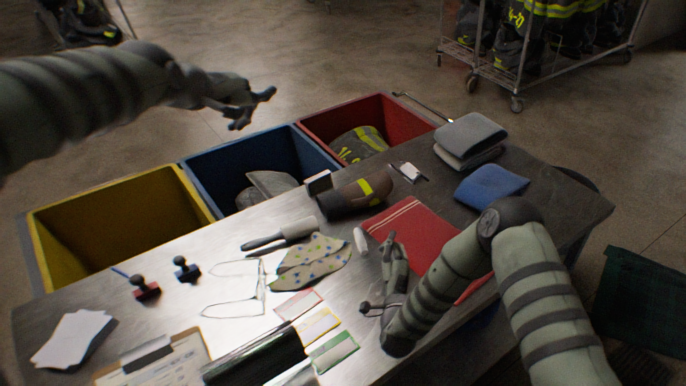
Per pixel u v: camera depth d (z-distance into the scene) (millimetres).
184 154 2921
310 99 3515
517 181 1272
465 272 657
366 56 4152
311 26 4672
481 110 3466
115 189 1453
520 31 3044
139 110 444
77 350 877
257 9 5007
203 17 4772
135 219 1560
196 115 3286
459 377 1618
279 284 1019
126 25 4541
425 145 1483
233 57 4049
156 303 987
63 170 2759
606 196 2728
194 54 4072
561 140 3181
